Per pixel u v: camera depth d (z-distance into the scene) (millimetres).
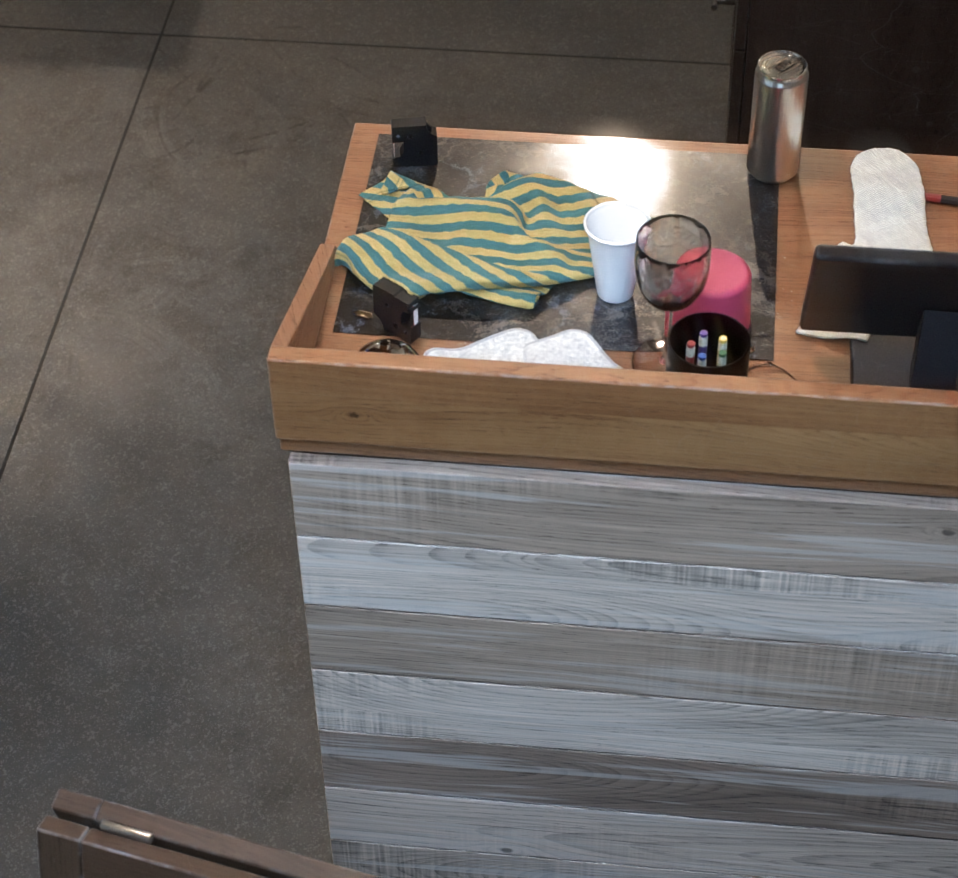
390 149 2501
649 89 4249
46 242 3970
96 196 4059
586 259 2345
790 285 2327
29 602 3374
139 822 2008
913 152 3833
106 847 1987
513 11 4442
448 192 2445
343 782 2588
